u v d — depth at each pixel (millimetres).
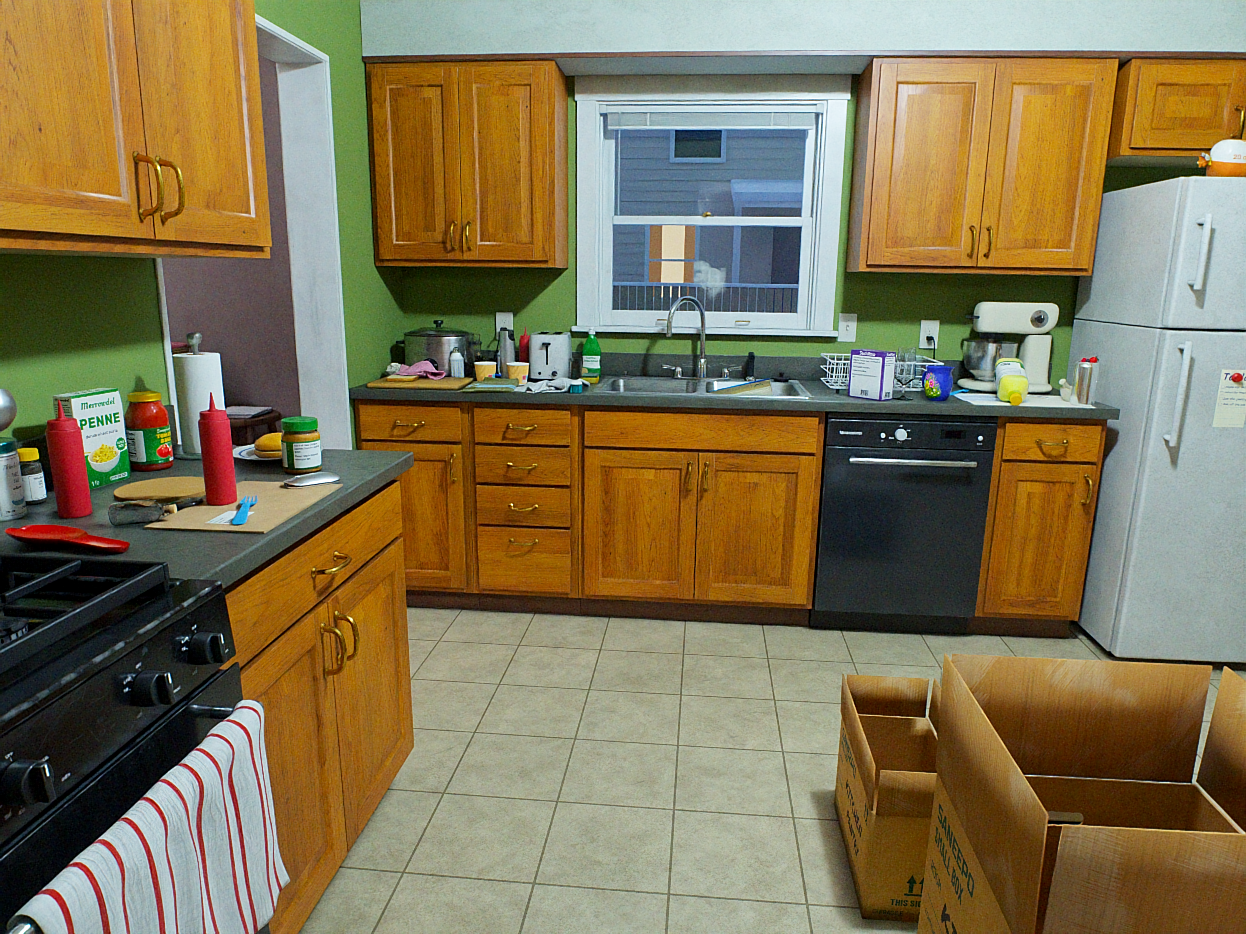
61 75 1257
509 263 3267
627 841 2002
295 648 1501
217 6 1651
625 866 1916
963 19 2906
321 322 3032
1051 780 1492
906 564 3077
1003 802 1161
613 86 3355
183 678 1039
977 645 3108
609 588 3219
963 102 2965
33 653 876
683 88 3332
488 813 2100
